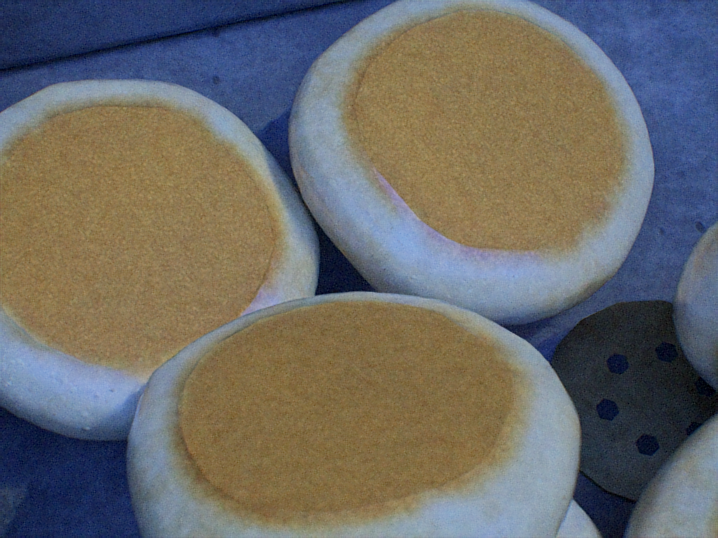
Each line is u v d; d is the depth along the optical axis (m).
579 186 0.337
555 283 0.328
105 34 0.393
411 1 0.350
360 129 0.328
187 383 0.279
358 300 0.302
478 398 0.268
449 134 0.333
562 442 0.263
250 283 0.326
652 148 0.386
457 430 0.260
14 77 0.400
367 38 0.341
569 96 0.347
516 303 0.326
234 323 0.299
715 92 0.395
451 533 0.242
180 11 0.392
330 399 0.271
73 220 0.323
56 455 0.344
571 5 0.410
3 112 0.335
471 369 0.276
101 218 0.324
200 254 0.326
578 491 0.338
